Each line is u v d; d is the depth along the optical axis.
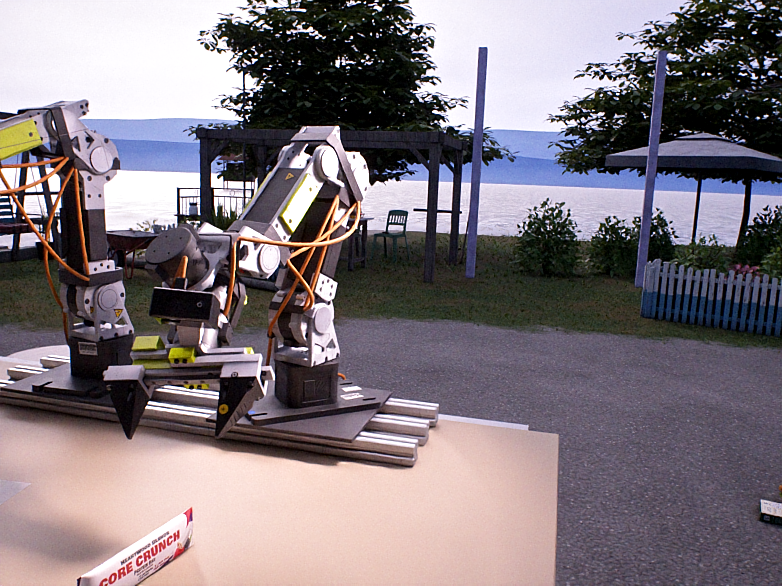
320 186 0.967
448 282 8.479
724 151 8.370
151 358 0.778
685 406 3.941
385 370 4.475
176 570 0.658
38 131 0.962
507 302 7.206
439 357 4.855
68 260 1.089
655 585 2.136
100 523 0.740
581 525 2.510
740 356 5.194
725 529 2.506
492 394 4.047
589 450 3.234
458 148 9.599
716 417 3.764
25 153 8.609
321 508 0.796
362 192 1.064
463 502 0.824
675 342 5.599
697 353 5.244
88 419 1.048
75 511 0.763
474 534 0.749
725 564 2.267
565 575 2.180
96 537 0.711
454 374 4.440
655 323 6.366
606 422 3.629
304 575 0.659
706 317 6.296
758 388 4.352
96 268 1.070
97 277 1.066
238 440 0.988
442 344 5.246
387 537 0.736
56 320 5.567
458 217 10.049
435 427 1.073
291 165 0.993
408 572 0.671
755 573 2.216
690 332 6.017
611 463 3.088
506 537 0.744
